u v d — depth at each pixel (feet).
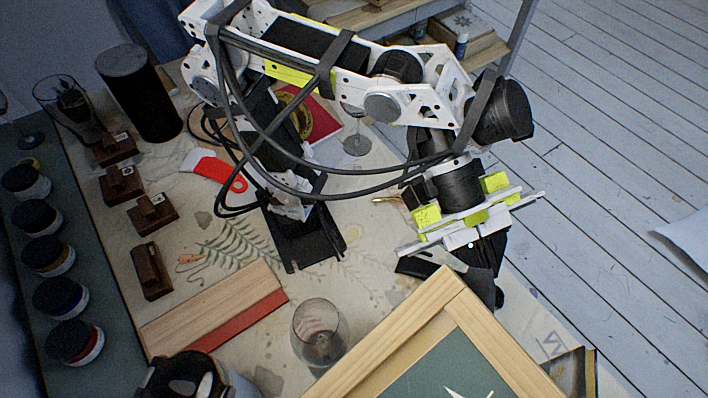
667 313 5.270
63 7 4.316
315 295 2.347
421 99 1.270
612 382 2.112
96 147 2.853
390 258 2.493
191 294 2.334
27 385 2.052
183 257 2.405
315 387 1.548
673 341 5.065
